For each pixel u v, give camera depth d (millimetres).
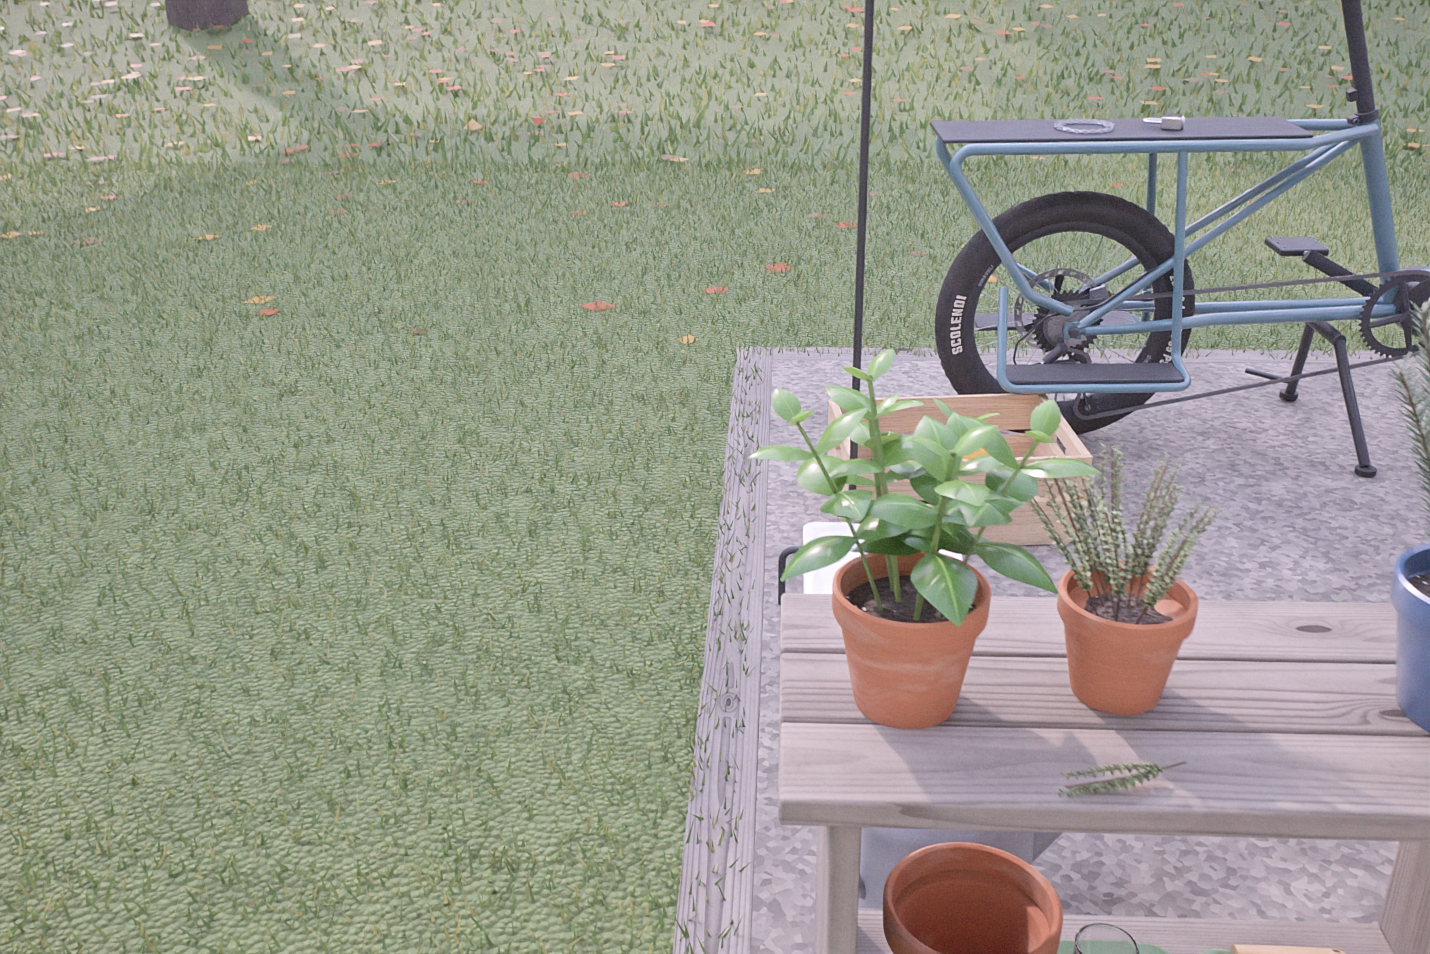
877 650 1004
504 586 2263
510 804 1776
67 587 2296
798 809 970
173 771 1850
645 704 1976
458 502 2590
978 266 2630
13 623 2210
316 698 2003
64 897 1631
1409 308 2633
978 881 1243
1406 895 1279
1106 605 1071
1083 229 2615
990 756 1009
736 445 2806
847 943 1039
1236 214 2574
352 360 3283
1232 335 3346
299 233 4368
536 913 1594
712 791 1789
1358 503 2524
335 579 2326
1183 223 2516
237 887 1642
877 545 1008
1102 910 1582
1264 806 953
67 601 2272
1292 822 950
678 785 1786
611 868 1662
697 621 2183
